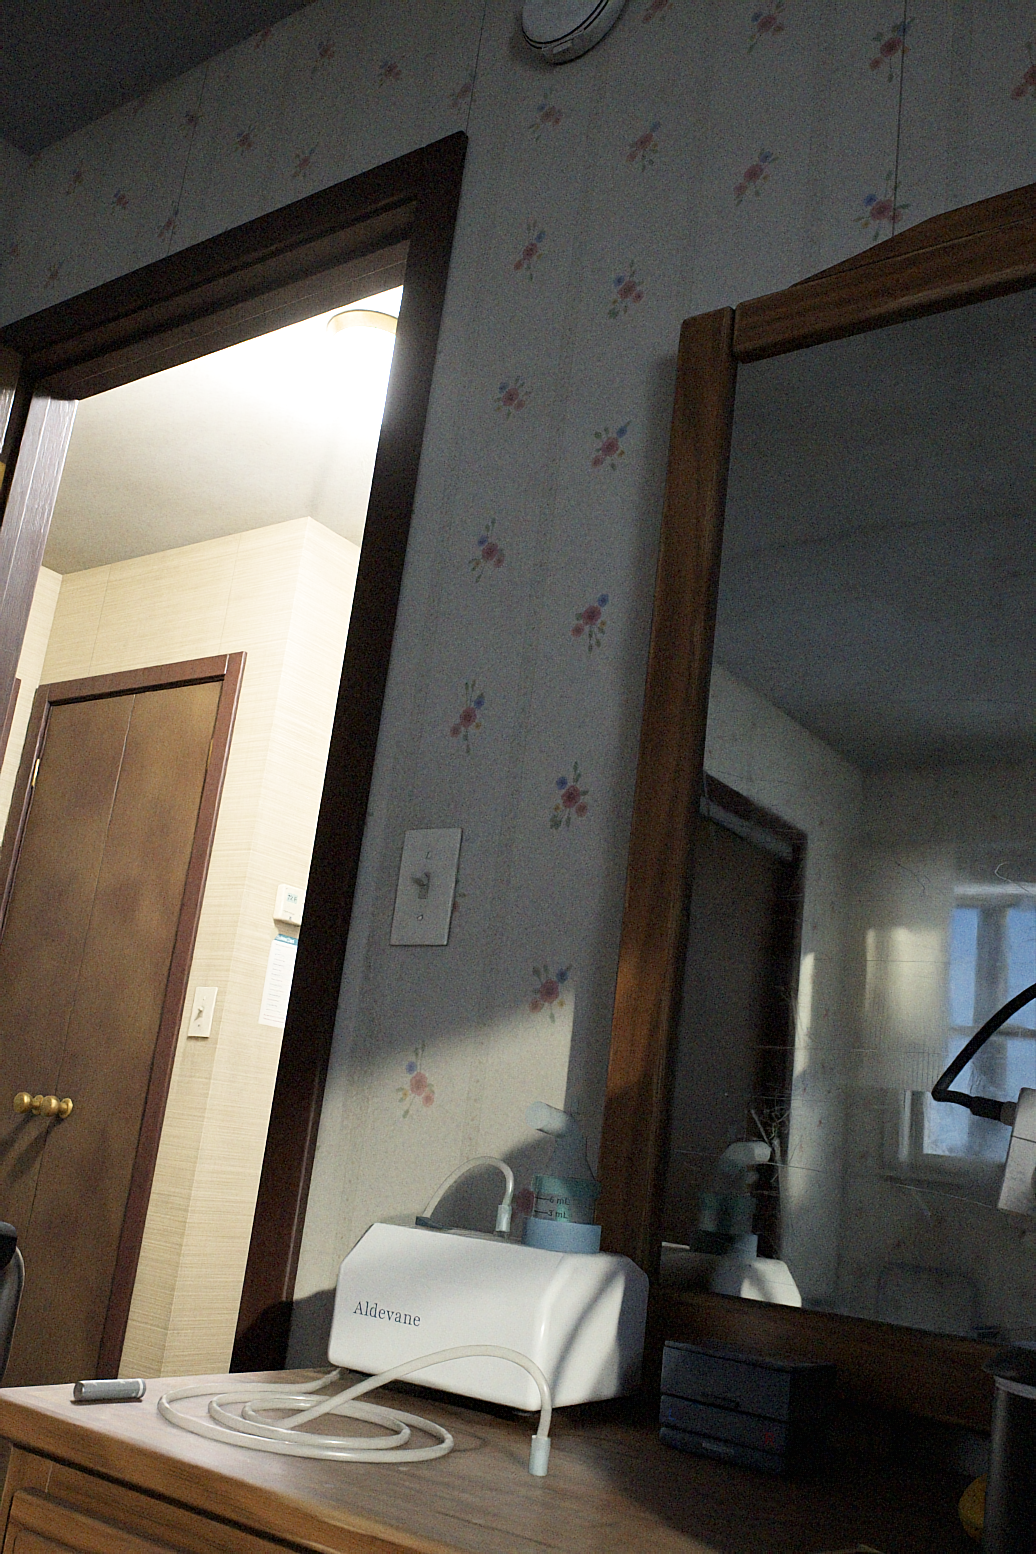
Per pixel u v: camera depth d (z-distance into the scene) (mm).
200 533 3651
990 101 1203
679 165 1401
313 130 1806
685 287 1349
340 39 1829
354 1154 1287
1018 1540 496
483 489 1434
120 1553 700
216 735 3417
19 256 2193
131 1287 3062
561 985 1205
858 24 1315
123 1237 3112
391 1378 914
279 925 3308
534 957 1230
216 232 1874
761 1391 834
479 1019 1246
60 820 3729
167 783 3506
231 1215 3134
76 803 3708
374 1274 937
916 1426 937
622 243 1417
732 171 1356
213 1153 3103
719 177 1364
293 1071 1340
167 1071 3181
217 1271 3092
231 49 1988
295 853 3365
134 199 2030
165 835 3452
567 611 1321
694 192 1378
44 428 2155
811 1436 839
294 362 2784
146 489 3432
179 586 3707
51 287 2103
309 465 3206
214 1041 3140
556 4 1525
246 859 3249
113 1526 711
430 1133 1242
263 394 2920
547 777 1279
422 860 1332
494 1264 910
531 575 1361
